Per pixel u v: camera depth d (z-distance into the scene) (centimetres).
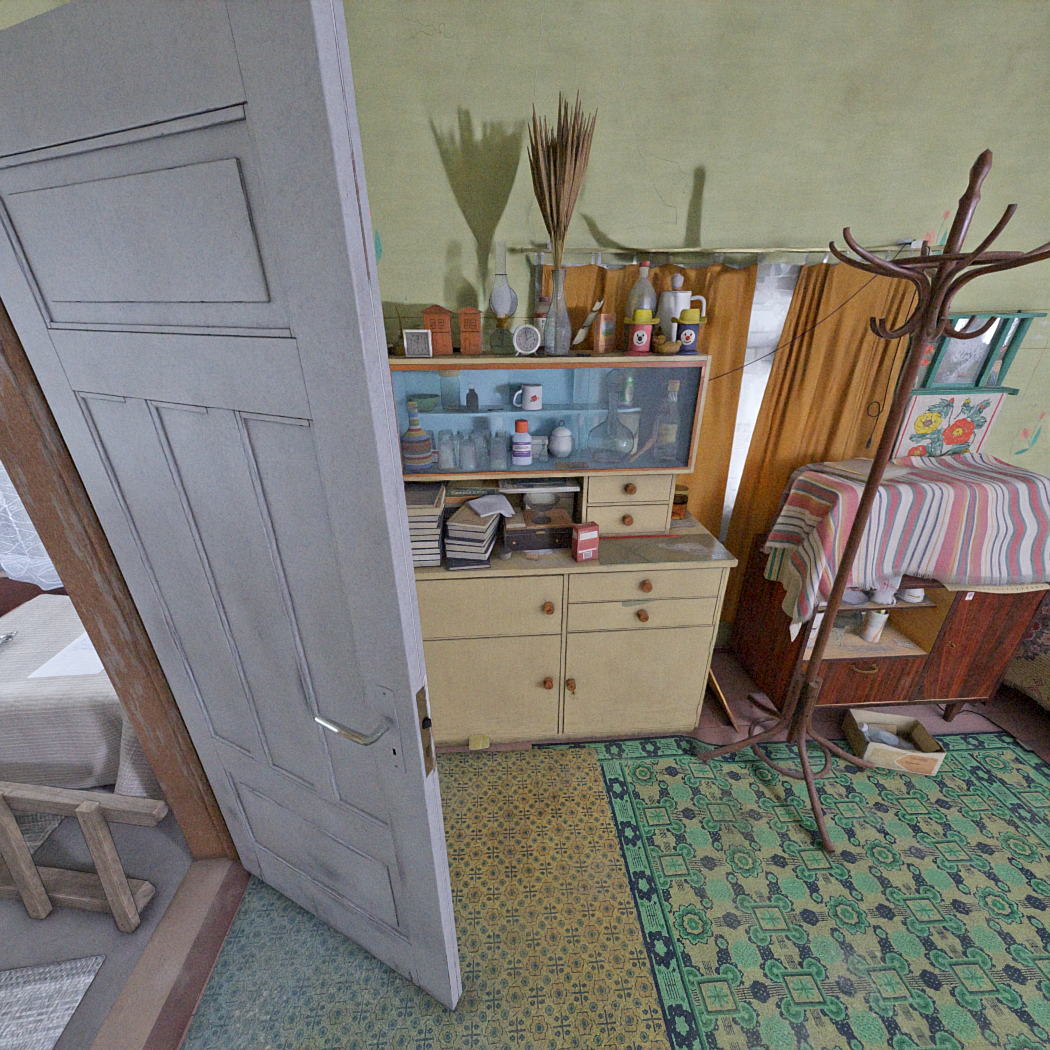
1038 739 194.9
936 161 160.1
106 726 144.8
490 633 165.3
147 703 124.6
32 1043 116.5
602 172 153.9
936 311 112.4
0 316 85.1
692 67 144.9
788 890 143.7
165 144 55.3
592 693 180.7
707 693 216.5
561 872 147.4
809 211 163.1
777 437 191.3
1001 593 170.2
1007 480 168.6
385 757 86.4
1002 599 171.4
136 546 96.3
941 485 158.2
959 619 173.9
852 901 141.4
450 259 160.9
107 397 80.0
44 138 62.2
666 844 155.5
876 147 157.1
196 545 86.6
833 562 162.7
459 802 168.6
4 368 89.6
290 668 88.9
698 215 161.0
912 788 174.1
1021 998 123.0
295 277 53.7
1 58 60.0
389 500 62.1
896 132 155.8
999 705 211.0
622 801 168.8
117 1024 118.3
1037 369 192.8
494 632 165.3
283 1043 115.1
